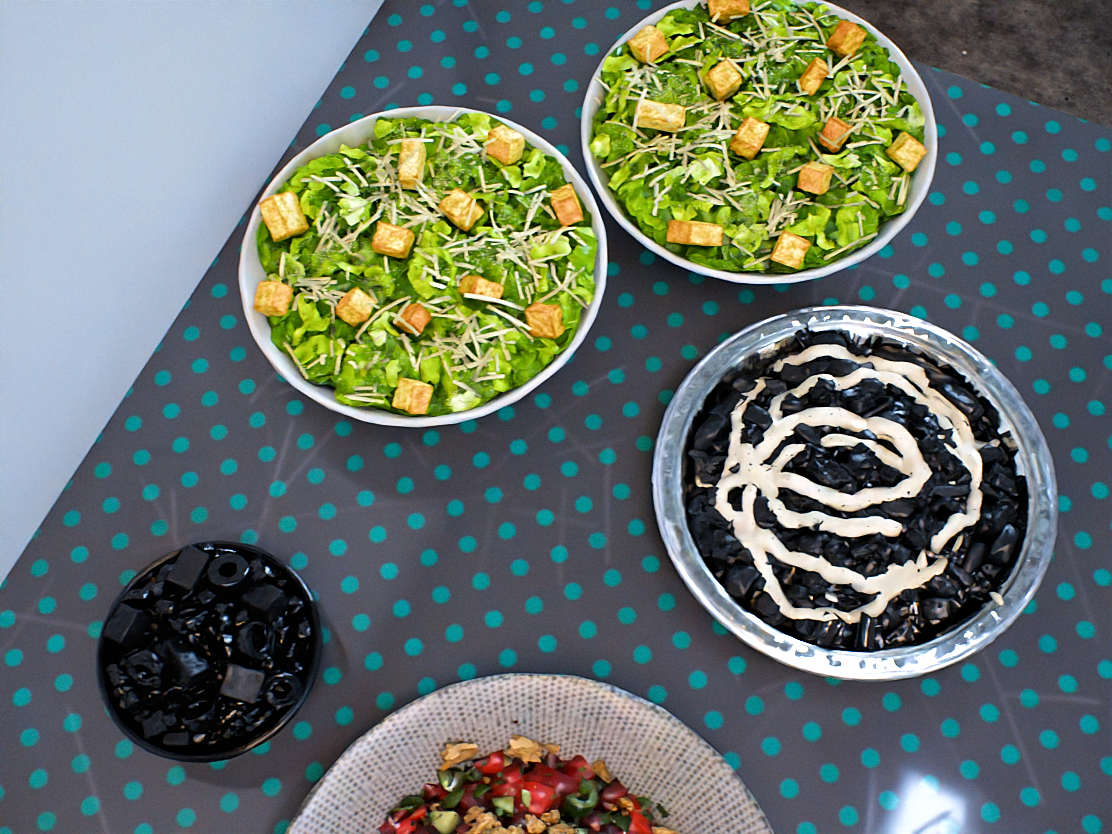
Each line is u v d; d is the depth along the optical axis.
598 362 0.856
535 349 0.785
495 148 0.833
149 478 0.831
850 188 0.825
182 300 0.873
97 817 0.751
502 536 0.811
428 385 0.772
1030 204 0.895
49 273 0.725
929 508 0.764
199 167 0.826
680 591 0.795
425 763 0.728
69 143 0.696
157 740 0.720
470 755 0.726
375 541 0.811
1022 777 0.749
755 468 0.784
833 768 0.753
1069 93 1.847
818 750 0.757
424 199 0.815
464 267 0.801
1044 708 0.764
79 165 0.712
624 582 0.798
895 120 0.842
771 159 0.824
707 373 0.803
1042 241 0.884
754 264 0.818
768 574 0.759
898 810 0.743
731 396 0.808
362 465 0.831
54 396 0.778
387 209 0.809
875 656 0.737
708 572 0.758
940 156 0.912
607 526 0.812
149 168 0.775
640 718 0.719
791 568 0.767
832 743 0.759
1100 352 0.851
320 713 0.771
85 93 0.692
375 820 0.720
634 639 0.784
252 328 0.794
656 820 0.727
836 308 0.819
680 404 0.795
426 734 0.724
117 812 0.752
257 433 0.841
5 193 0.664
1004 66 1.867
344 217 0.813
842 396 0.789
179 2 0.737
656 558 0.804
